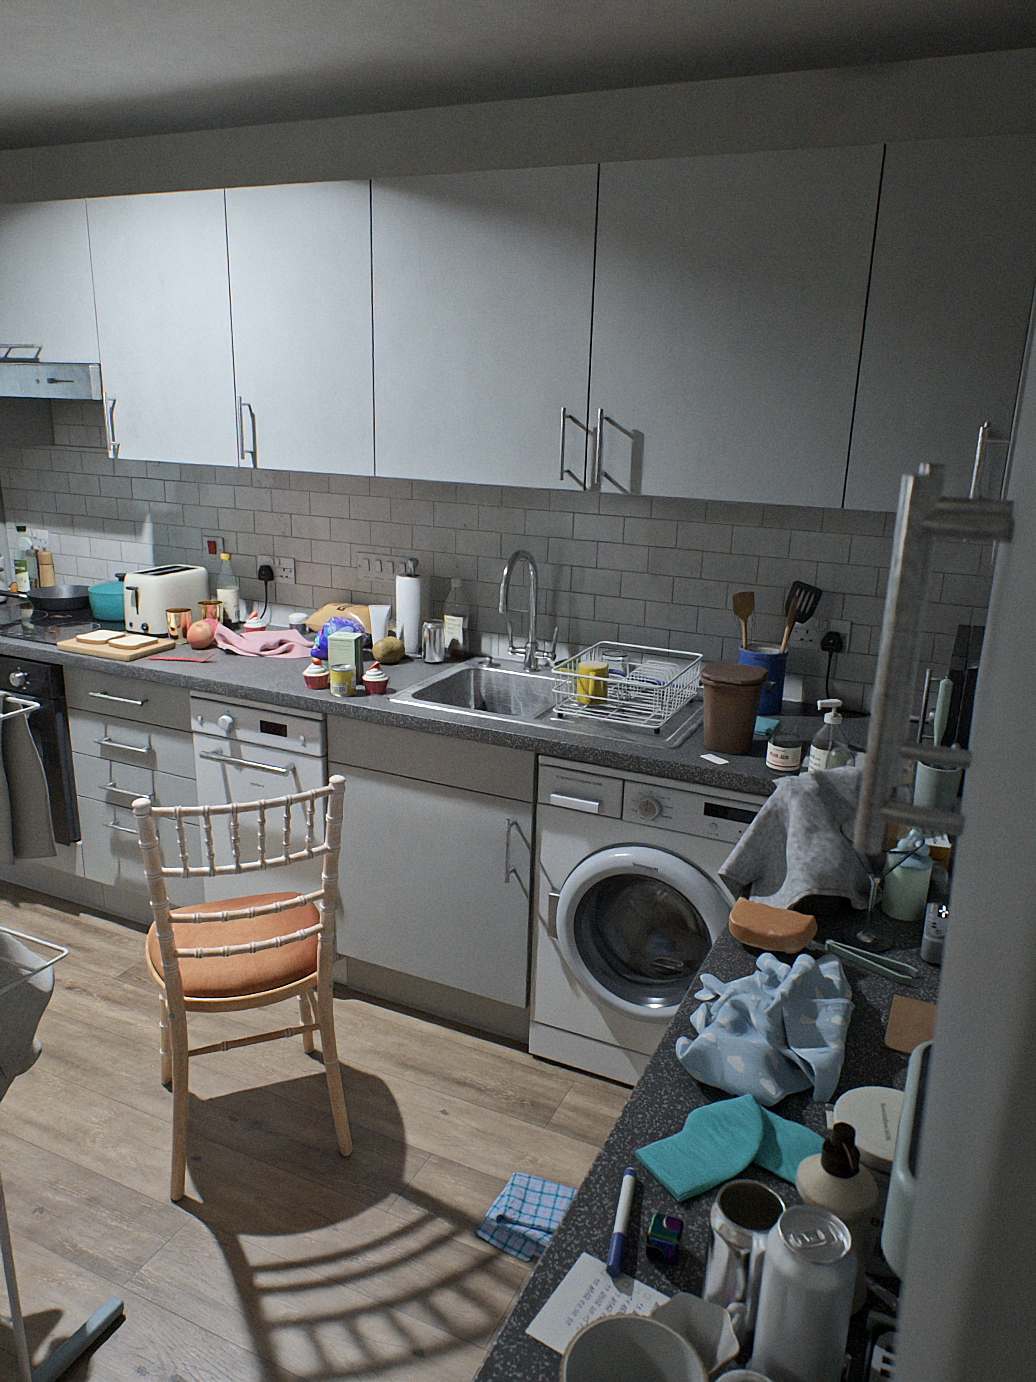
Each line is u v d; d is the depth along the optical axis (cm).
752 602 251.1
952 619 245.3
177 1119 210.2
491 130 263.8
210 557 338.1
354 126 279.6
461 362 248.0
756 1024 119.1
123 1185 217.9
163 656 292.2
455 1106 245.0
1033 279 193.5
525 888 249.3
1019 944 9.3
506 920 254.3
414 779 255.4
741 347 219.3
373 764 259.7
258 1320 187.3
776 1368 75.1
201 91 260.1
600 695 250.9
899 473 212.2
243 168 297.7
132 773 298.9
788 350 215.4
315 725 262.3
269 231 261.6
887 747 43.8
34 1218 208.7
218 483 330.0
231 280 270.3
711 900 224.9
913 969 139.3
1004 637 28.4
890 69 222.9
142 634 312.8
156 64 239.2
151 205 275.1
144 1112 239.9
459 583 294.4
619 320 229.0
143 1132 233.5
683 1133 107.4
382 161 278.7
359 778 262.9
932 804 189.6
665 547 271.3
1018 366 198.2
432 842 258.0
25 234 296.4
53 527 367.1
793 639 262.0
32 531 370.9
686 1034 125.4
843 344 210.6
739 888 165.9
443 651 292.8
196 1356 180.1
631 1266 91.7
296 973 214.2
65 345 300.6
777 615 263.1
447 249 242.2
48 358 304.8
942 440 207.2
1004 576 41.5
